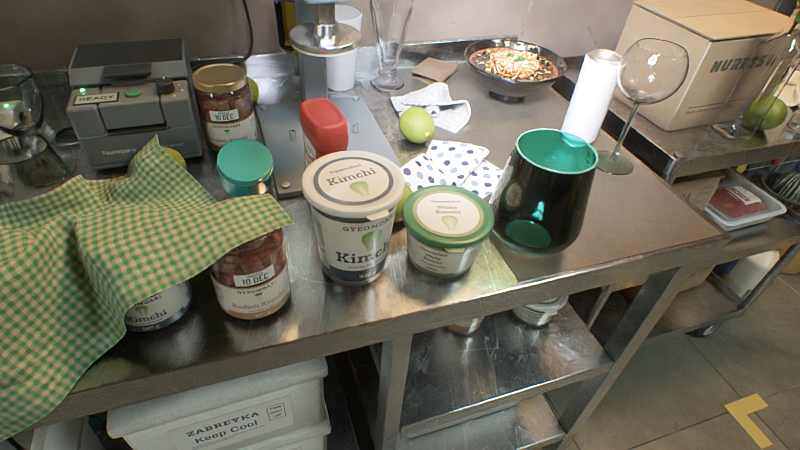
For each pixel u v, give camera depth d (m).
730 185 1.470
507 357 0.955
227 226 0.494
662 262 0.709
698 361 1.593
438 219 0.600
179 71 0.762
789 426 1.439
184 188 0.708
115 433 0.711
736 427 1.427
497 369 0.933
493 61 0.976
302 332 0.555
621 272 0.688
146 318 0.517
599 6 1.225
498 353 0.960
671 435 1.397
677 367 1.571
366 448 1.318
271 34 1.010
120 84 0.784
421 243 0.593
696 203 1.218
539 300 0.665
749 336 1.683
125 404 0.521
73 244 0.493
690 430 1.412
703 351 1.624
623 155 0.880
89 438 0.986
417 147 0.860
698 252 0.726
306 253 0.649
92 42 0.913
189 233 0.486
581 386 1.084
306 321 0.567
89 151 0.723
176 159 0.705
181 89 0.736
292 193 0.730
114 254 0.457
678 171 0.913
